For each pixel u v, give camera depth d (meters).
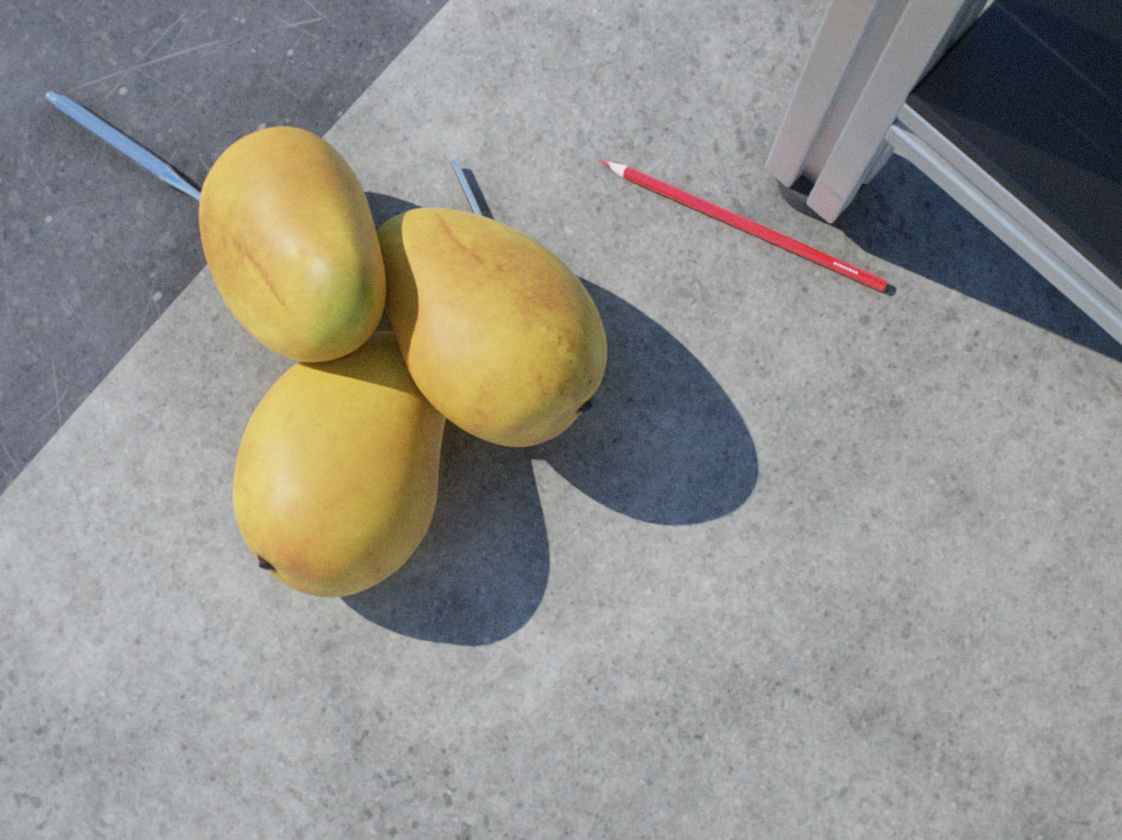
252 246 0.844
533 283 0.852
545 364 0.833
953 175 0.756
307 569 0.848
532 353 0.831
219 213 0.865
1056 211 0.710
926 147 0.758
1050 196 0.711
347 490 0.844
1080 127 0.716
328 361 0.881
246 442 0.869
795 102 0.822
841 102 0.810
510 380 0.830
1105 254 0.708
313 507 0.840
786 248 0.948
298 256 0.828
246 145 0.872
